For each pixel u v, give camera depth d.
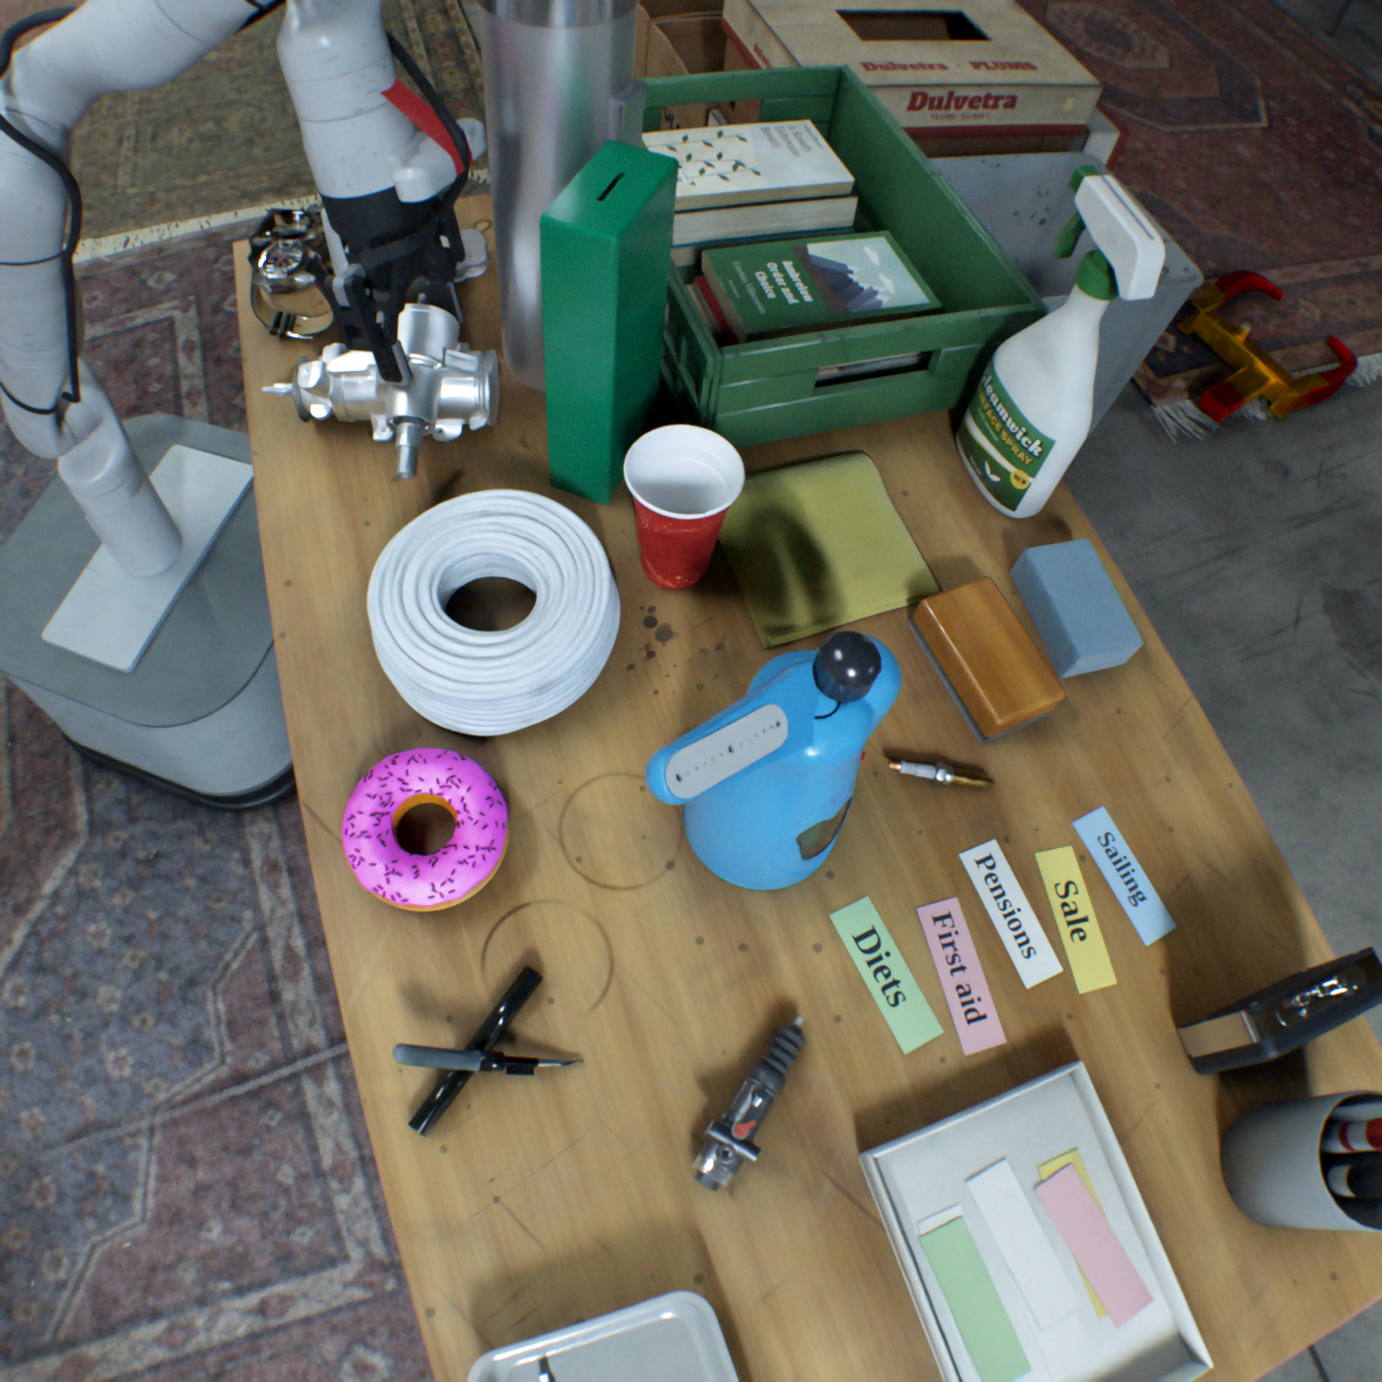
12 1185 1.074
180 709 1.113
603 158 0.563
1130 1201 0.512
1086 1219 0.513
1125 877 0.628
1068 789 0.658
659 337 0.693
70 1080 1.149
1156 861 0.636
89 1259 1.045
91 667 1.127
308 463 0.740
